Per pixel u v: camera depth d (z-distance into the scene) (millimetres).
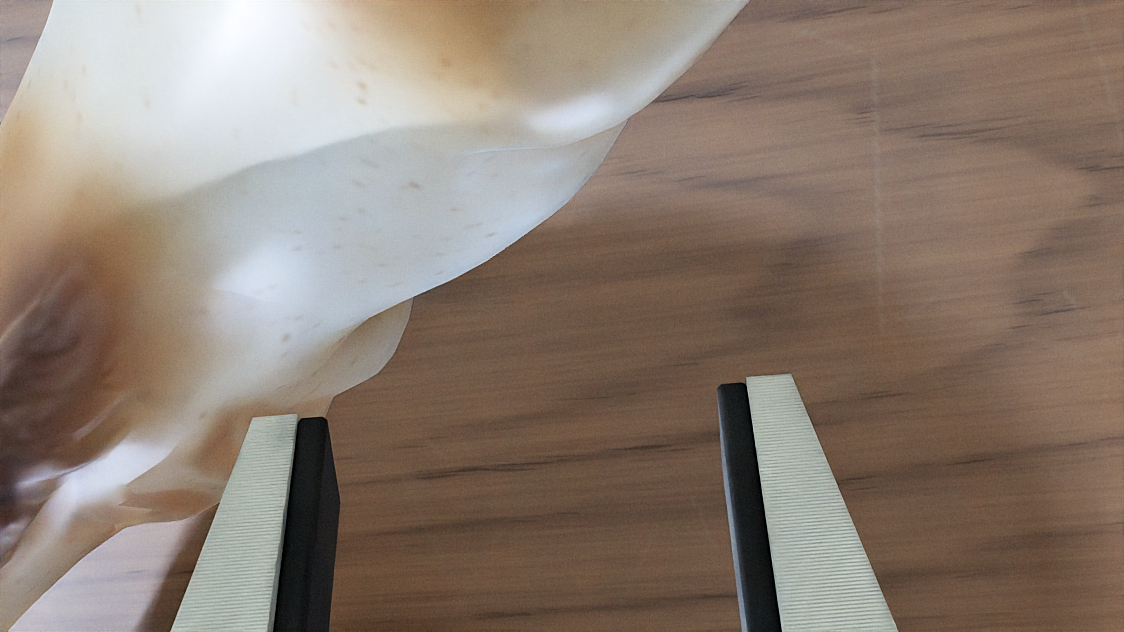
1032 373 341
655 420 371
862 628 155
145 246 230
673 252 358
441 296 378
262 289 235
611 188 357
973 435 349
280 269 233
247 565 167
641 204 356
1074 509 347
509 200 226
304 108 214
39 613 447
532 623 398
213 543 169
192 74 218
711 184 350
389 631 412
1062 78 321
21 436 235
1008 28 322
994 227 334
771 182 346
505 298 374
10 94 398
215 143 222
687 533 378
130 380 236
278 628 163
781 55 337
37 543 245
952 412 349
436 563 402
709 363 363
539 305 371
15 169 238
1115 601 351
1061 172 327
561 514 386
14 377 234
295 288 236
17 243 236
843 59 333
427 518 398
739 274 354
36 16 389
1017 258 335
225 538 170
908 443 354
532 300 372
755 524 168
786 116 341
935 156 334
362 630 415
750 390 180
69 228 233
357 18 204
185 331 235
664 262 359
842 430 358
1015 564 355
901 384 351
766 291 354
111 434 238
